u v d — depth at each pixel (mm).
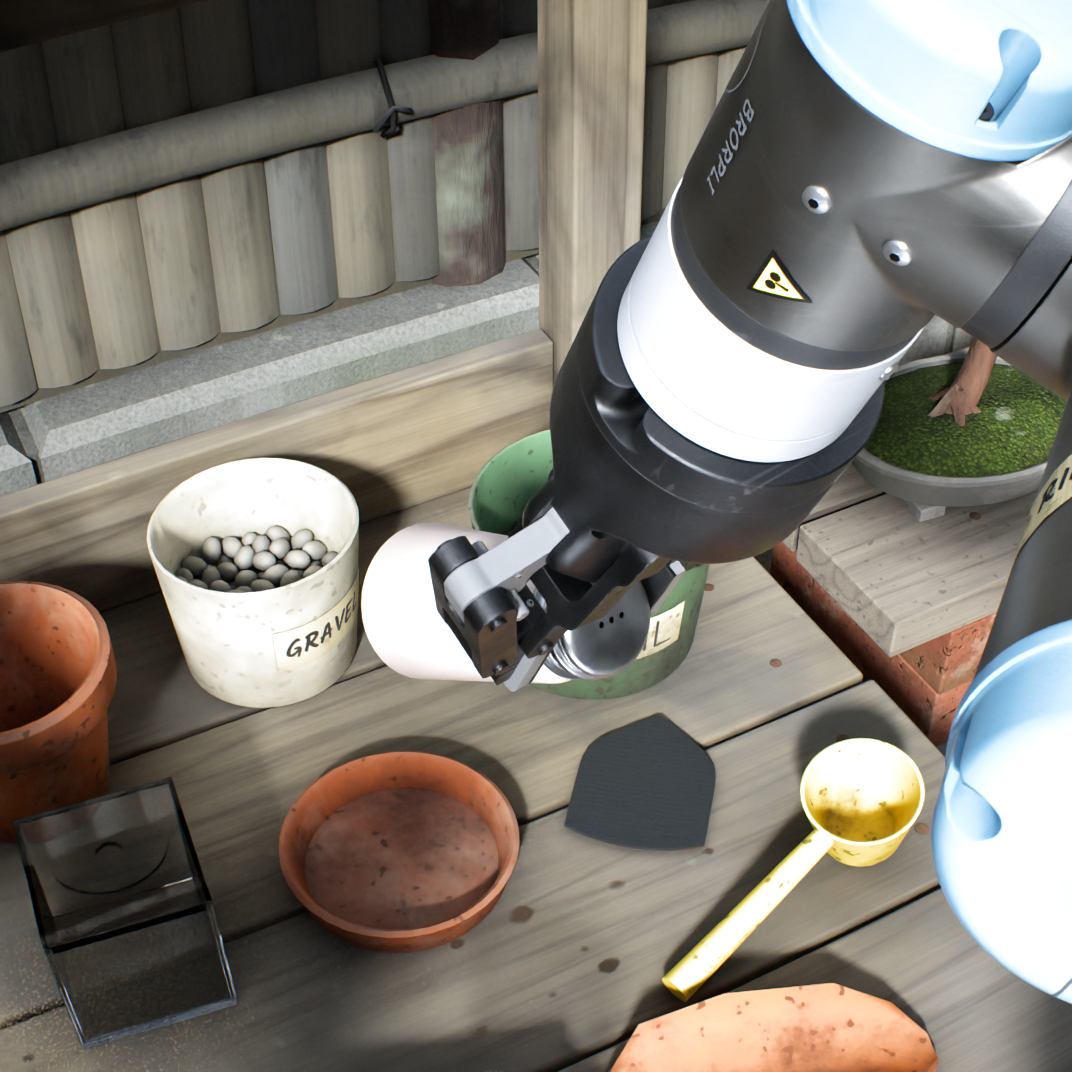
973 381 1065
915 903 792
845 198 304
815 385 356
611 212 922
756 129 311
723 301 345
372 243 1152
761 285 333
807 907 792
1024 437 1062
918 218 299
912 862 812
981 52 268
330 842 816
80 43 955
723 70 1213
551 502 434
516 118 1149
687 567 519
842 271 320
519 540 438
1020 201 291
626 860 815
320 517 916
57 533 897
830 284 324
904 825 793
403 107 1073
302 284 1144
